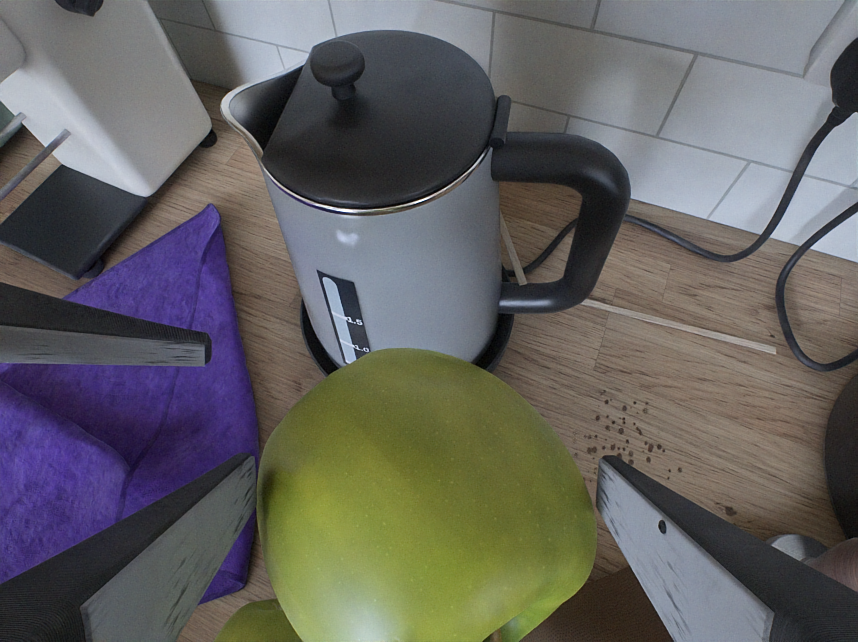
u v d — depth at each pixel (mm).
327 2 414
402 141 209
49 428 376
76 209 471
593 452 363
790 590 67
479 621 103
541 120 430
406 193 203
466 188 221
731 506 342
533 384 389
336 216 213
